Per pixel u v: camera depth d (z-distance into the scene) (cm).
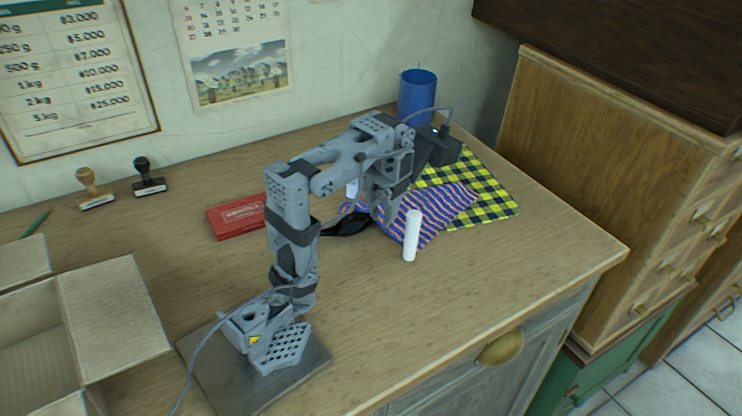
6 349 61.3
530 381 104.4
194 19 79.5
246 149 97.8
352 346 64.1
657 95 81.9
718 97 74.1
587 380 135.6
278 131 102.5
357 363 62.3
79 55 73.3
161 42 79.2
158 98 84.4
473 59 122.4
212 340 62.5
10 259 61.0
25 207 82.1
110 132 82.6
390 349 64.0
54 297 61.3
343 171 51.3
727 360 169.4
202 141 94.0
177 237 78.2
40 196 83.2
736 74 71.1
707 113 76.2
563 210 87.2
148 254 75.1
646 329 139.3
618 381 161.5
